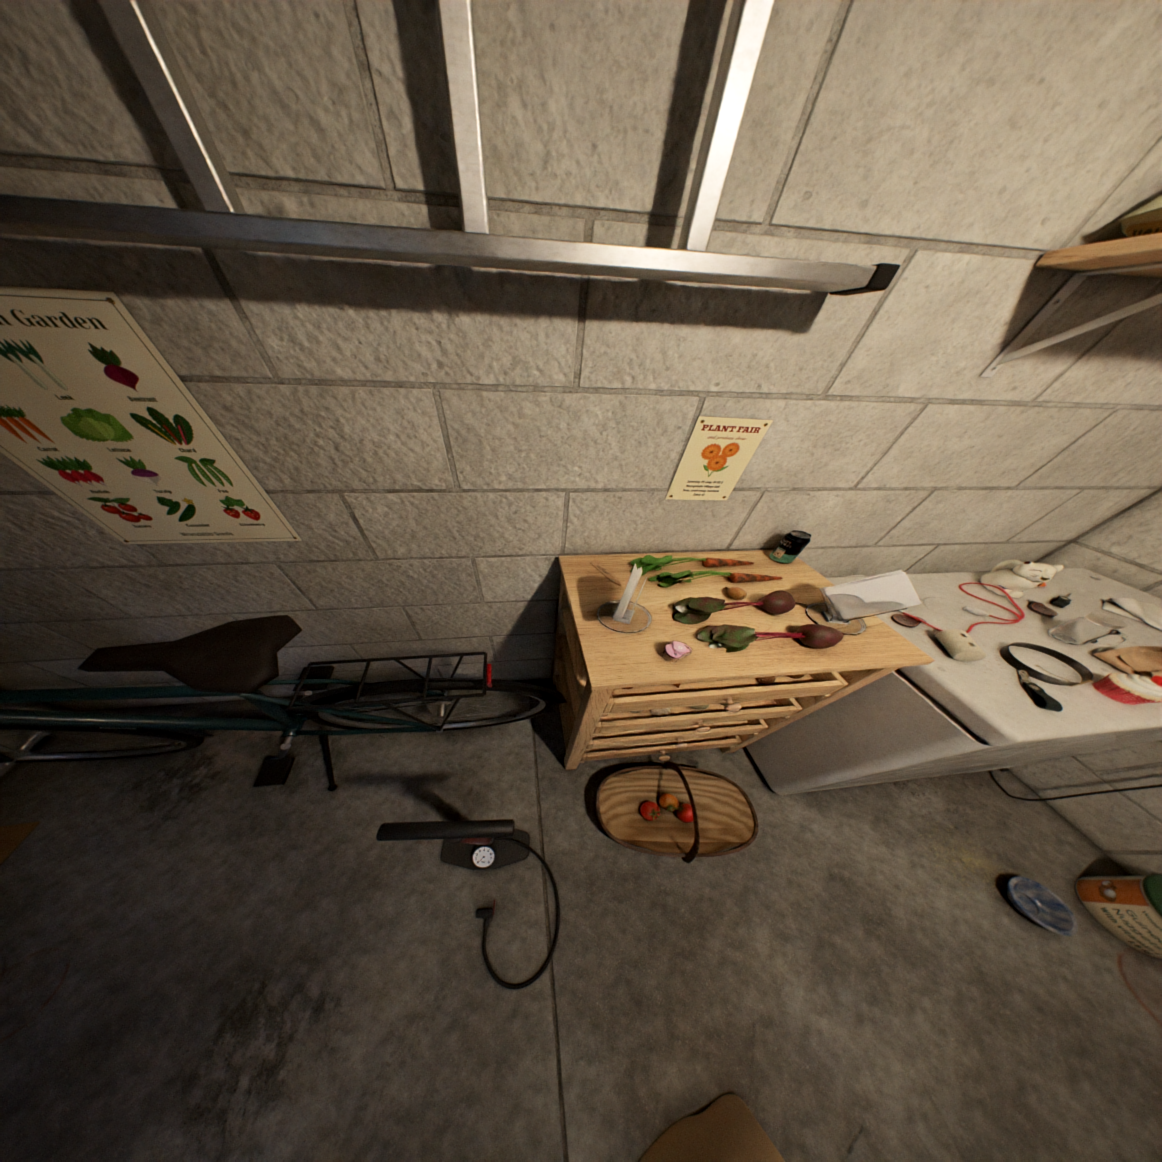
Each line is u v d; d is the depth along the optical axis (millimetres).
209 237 330
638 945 841
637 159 376
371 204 382
